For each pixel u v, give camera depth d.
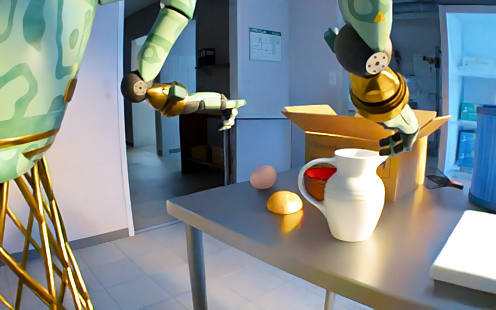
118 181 2.470
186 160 4.581
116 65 2.331
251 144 2.692
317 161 0.573
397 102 0.336
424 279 0.415
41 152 0.301
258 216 0.690
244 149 2.701
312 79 3.352
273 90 3.434
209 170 4.748
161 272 2.057
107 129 2.360
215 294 1.833
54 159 2.109
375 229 0.603
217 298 1.793
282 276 2.026
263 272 2.081
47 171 0.376
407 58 6.494
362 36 0.275
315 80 3.327
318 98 3.333
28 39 0.226
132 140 6.707
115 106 2.377
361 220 0.533
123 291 1.804
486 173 0.638
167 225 2.828
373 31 0.267
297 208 0.698
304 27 3.318
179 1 0.535
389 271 0.450
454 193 0.778
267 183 0.850
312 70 3.335
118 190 2.477
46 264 0.288
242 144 2.694
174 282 1.947
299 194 0.828
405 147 0.446
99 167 2.352
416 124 0.402
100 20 2.181
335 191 0.545
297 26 3.381
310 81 3.374
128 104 6.663
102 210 2.402
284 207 0.687
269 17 3.268
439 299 0.362
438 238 0.537
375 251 0.516
